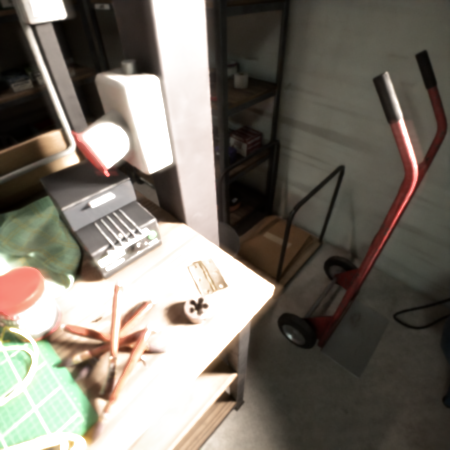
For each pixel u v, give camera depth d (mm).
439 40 895
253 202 1905
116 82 377
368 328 1358
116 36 2031
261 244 1679
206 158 551
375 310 1435
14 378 369
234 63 1461
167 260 532
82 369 375
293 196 1783
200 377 758
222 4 920
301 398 1142
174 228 595
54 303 424
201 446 926
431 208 1224
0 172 607
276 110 1492
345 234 1655
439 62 929
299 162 1606
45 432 323
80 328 397
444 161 1088
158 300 469
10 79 1425
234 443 1028
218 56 1039
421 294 1496
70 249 543
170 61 390
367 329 1355
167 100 419
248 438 1040
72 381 369
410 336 1325
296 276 1603
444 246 1271
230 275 505
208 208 639
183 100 441
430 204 1218
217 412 986
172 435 657
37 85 1510
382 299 1481
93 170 519
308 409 1111
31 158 645
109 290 483
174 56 391
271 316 1423
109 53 2055
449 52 894
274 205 1955
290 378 1203
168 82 404
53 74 580
